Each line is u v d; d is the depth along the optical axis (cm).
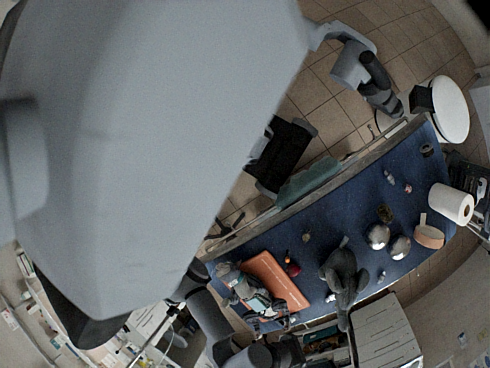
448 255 86.3
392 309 98.3
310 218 62.8
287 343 36.8
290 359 31.1
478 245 55.9
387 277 56.8
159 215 6.5
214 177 6.8
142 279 8.5
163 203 6.3
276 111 119.5
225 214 159.4
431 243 34.9
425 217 43.3
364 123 98.9
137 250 7.0
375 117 92.7
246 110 5.5
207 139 5.5
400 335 71.7
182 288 38.8
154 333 60.3
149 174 5.3
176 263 9.1
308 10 77.1
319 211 60.9
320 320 162.2
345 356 103.4
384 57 70.6
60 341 89.7
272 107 5.9
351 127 103.8
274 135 110.8
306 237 64.4
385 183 48.7
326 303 71.0
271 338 194.6
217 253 88.5
